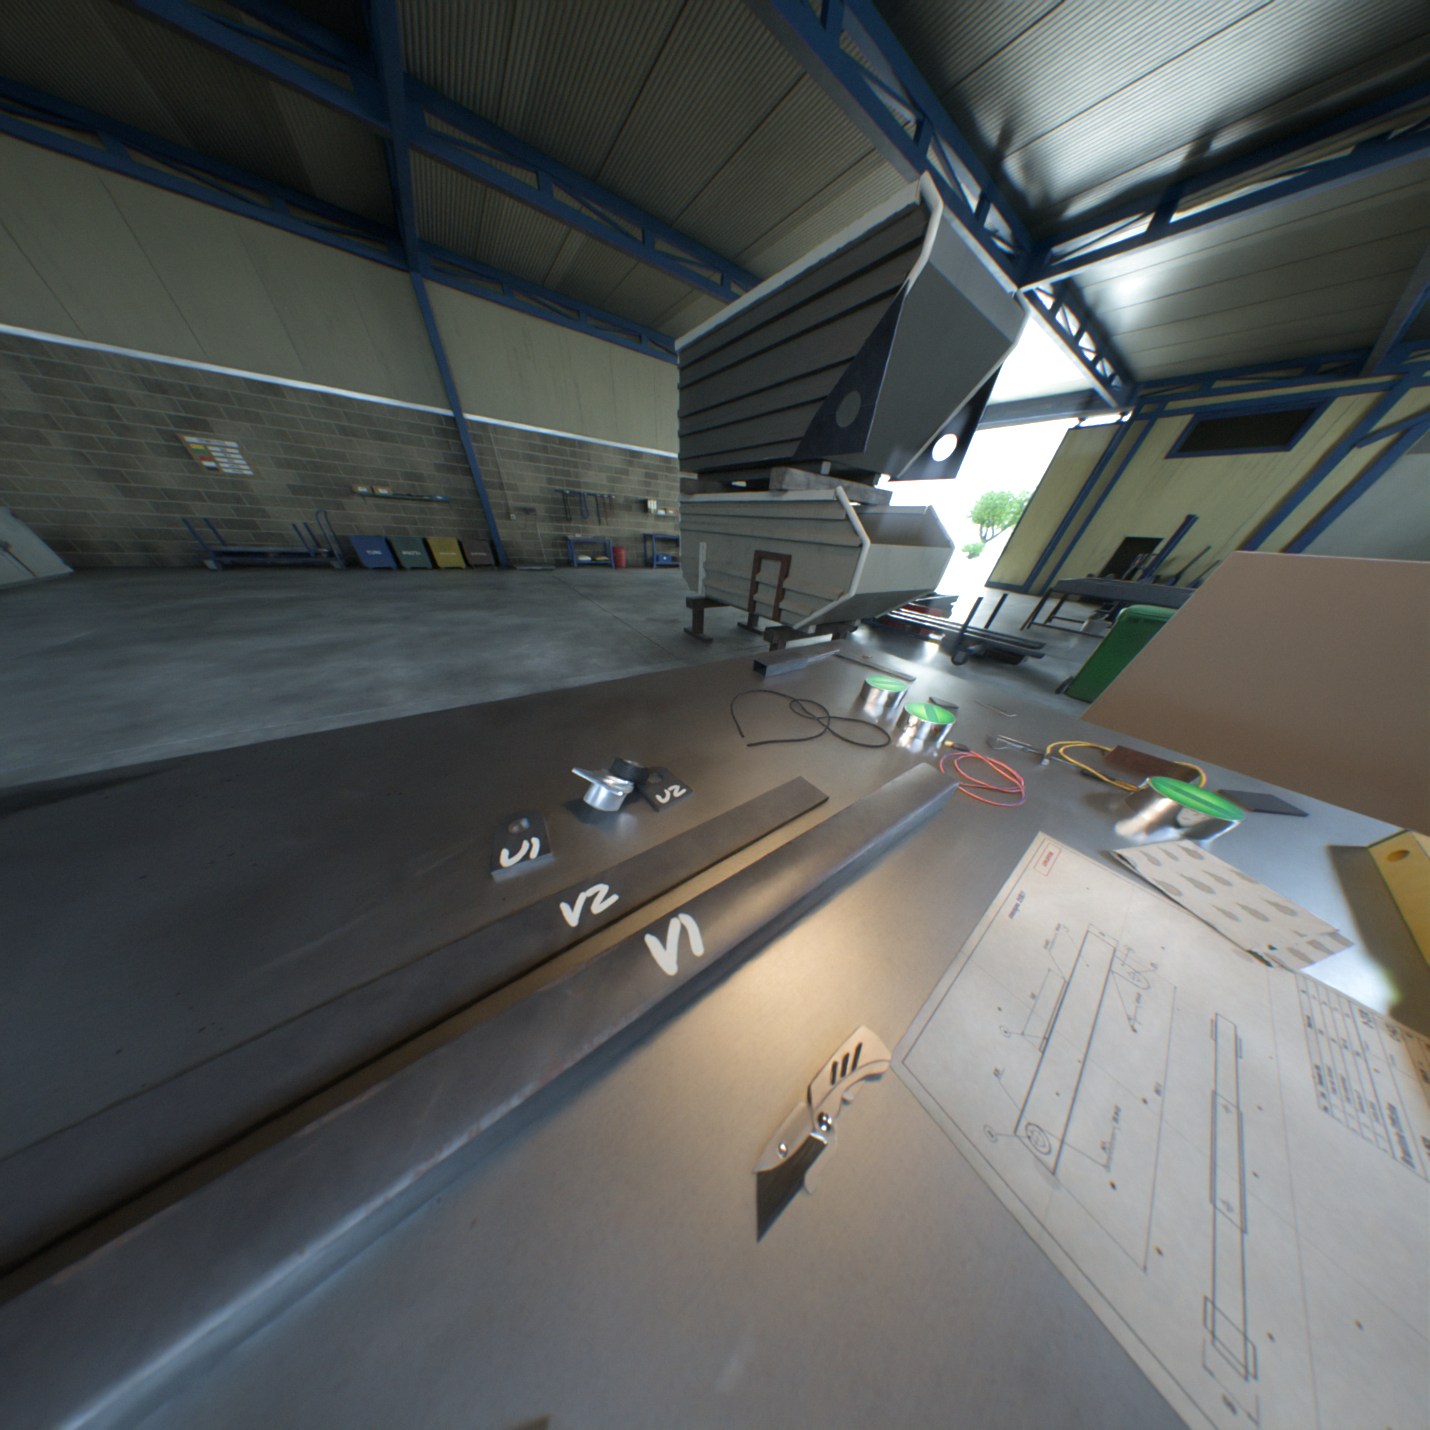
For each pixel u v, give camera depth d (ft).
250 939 0.979
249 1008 0.849
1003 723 2.488
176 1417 0.472
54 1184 0.605
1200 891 1.319
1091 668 9.400
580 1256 0.594
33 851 1.165
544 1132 0.710
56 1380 0.409
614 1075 0.789
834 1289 0.583
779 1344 0.541
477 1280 0.570
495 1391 0.499
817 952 1.049
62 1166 0.621
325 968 0.931
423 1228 0.607
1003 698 2.896
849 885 1.257
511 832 1.327
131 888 1.080
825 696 2.694
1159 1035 0.921
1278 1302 0.598
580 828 1.403
